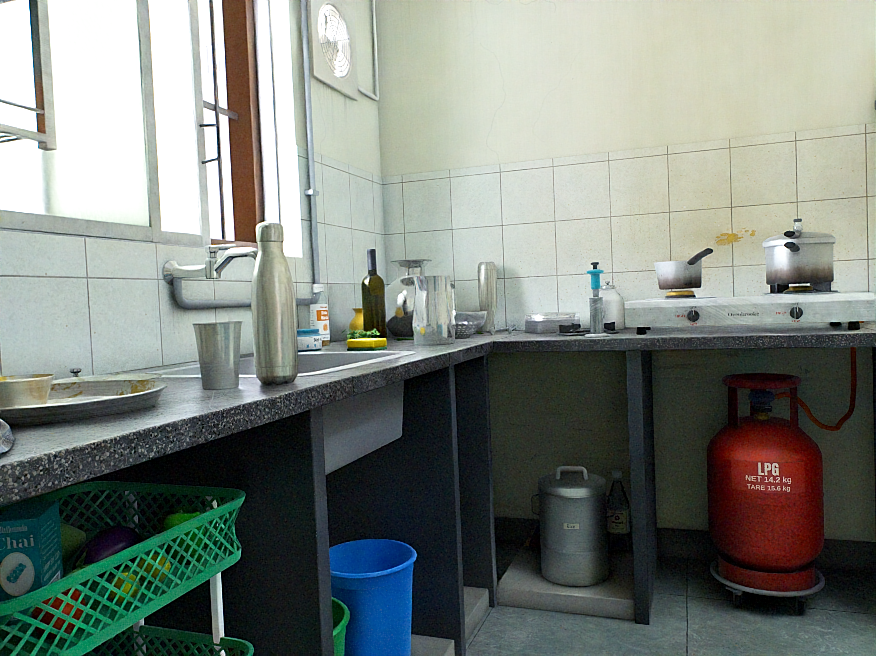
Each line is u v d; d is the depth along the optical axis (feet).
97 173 5.076
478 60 8.663
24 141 4.521
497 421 8.813
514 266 8.620
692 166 7.872
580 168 8.291
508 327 8.437
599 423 8.385
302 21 7.244
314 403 3.535
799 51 7.473
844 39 7.327
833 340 5.760
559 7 8.299
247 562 3.888
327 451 4.369
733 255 7.774
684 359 8.022
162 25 5.872
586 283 8.334
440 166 8.899
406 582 5.433
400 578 5.352
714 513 6.809
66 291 4.467
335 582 5.278
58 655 2.467
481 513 6.981
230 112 7.086
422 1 8.870
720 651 5.965
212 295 5.837
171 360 5.354
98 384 3.447
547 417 8.595
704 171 7.832
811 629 6.280
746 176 7.690
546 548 7.111
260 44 7.213
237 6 7.139
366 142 8.797
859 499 7.493
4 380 3.040
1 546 2.811
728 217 7.772
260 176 7.270
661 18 7.922
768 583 6.486
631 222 8.125
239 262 6.201
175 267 5.323
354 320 7.621
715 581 7.403
